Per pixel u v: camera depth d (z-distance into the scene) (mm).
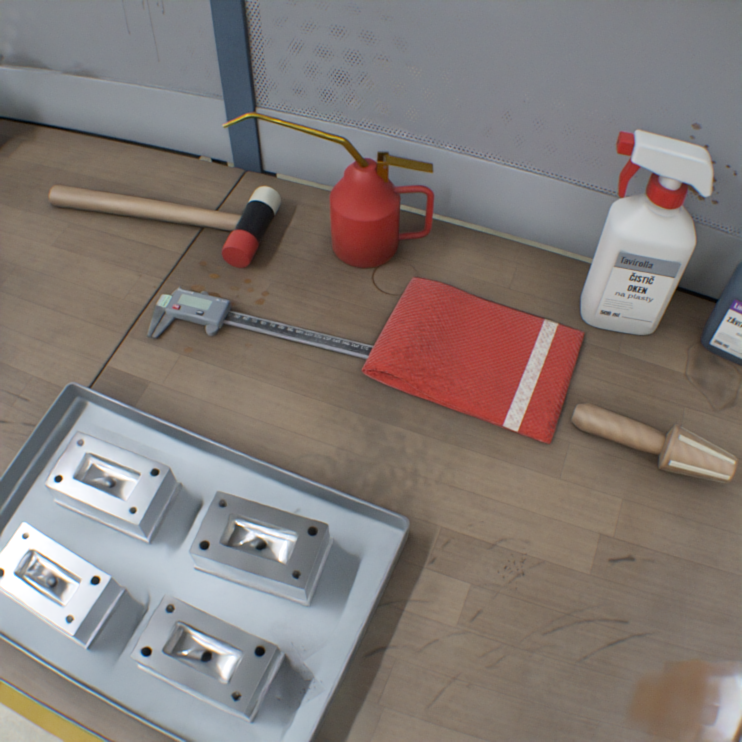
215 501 612
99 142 965
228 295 801
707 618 590
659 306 727
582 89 672
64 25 832
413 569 624
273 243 847
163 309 782
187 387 731
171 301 777
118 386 731
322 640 583
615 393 729
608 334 773
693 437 650
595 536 640
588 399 725
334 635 585
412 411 717
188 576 613
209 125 890
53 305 793
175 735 528
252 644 541
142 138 951
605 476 675
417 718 548
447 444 695
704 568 618
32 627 578
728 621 586
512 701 555
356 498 630
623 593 607
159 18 780
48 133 983
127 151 951
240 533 608
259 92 825
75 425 699
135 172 924
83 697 549
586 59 644
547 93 698
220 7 733
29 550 582
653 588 609
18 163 945
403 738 539
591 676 565
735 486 666
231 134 884
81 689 553
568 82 672
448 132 777
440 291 790
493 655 578
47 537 588
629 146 604
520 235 850
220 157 929
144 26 804
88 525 638
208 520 602
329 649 578
